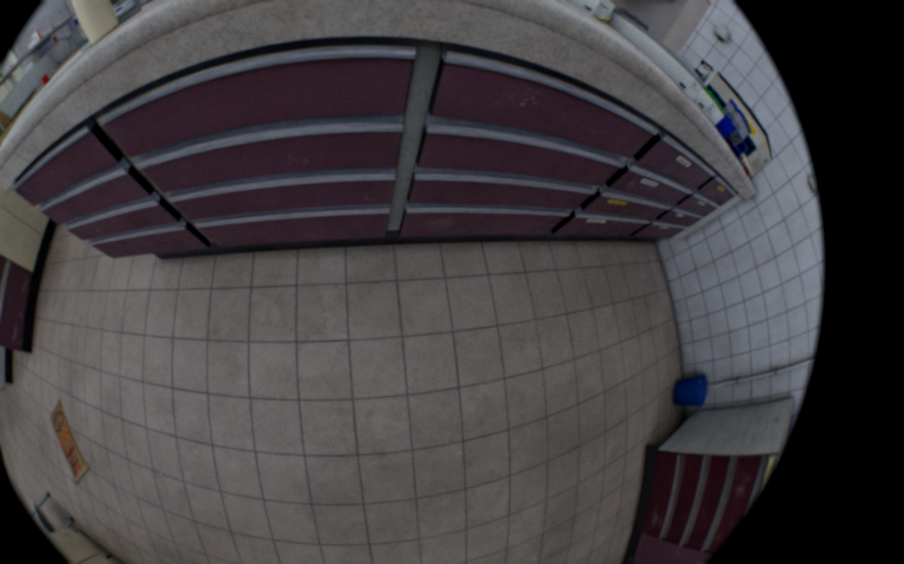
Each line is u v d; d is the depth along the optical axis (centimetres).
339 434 75.6
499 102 33.0
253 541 53.4
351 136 39.1
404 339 89.1
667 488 43.2
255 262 94.5
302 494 65.5
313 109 32.9
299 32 20.3
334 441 74.5
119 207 43.3
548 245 108.3
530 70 26.4
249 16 16.4
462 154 44.8
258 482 65.0
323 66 26.4
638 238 113.0
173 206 50.7
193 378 75.9
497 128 40.1
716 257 69.1
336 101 32.2
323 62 25.8
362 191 54.0
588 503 63.6
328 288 93.4
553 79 27.0
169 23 12.8
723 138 23.3
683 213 63.7
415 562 56.0
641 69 18.6
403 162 49.5
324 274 95.2
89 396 60.4
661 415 78.6
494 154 44.6
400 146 45.2
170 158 33.9
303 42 23.7
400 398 81.8
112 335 74.7
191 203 48.2
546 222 72.6
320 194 53.4
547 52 22.1
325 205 57.5
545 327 94.2
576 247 109.9
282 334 86.1
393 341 88.7
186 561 38.9
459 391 83.9
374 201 58.0
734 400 39.4
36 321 62.0
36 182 19.9
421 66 29.5
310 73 27.1
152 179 37.6
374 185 52.4
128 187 36.9
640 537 39.2
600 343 93.0
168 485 55.9
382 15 19.4
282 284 92.4
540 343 91.7
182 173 38.9
